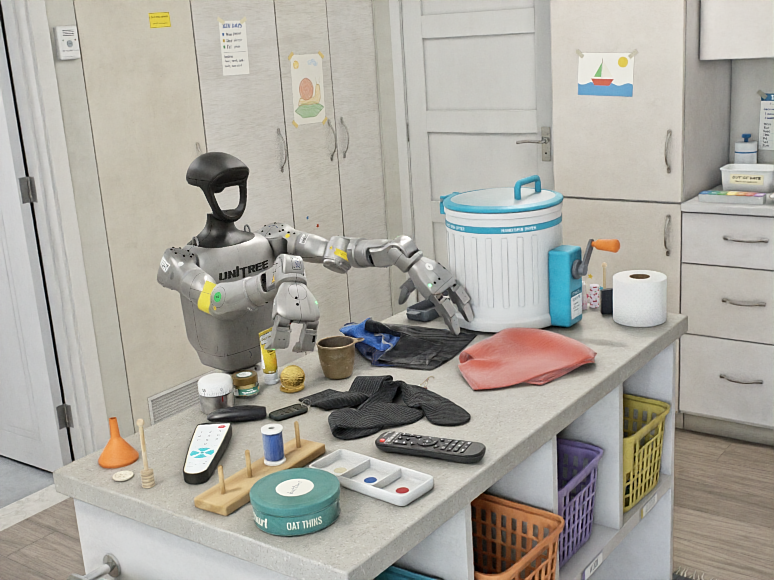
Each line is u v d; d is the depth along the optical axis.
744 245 3.415
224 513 1.394
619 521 2.024
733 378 3.560
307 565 1.271
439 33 4.533
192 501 1.448
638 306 2.094
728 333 3.529
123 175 3.613
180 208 3.852
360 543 1.299
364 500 1.417
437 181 4.762
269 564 1.317
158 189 3.753
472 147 4.598
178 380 3.940
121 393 3.713
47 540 3.253
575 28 3.580
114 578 1.592
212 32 3.890
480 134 4.555
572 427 2.033
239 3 3.991
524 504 1.792
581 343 1.917
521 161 4.464
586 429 2.014
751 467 3.439
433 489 1.436
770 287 3.399
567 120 3.690
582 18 3.555
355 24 4.602
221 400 1.767
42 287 3.536
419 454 1.536
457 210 2.090
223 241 2.163
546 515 1.739
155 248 3.772
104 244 3.577
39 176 3.383
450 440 1.548
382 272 4.984
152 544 1.504
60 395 3.647
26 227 3.457
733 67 3.790
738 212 3.387
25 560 3.135
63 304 3.508
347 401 1.757
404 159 4.809
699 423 3.743
